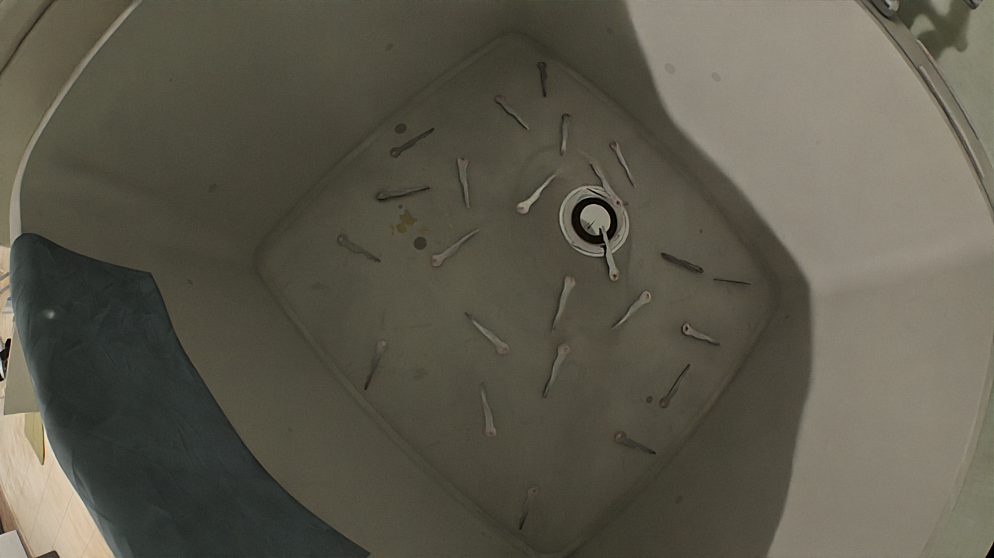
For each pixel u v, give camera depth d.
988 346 0.078
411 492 0.311
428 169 0.434
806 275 0.348
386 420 0.387
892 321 0.186
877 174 0.191
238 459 0.169
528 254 0.417
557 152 0.437
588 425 0.386
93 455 0.076
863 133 0.184
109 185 0.179
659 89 0.369
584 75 0.448
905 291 0.184
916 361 0.139
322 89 0.322
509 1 0.406
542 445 0.382
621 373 0.395
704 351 0.398
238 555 0.109
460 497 0.370
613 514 0.362
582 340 0.401
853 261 0.267
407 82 0.412
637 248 0.418
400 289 0.411
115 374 0.120
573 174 0.433
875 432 0.145
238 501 0.141
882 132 0.164
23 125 0.107
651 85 0.374
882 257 0.224
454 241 0.419
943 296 0.135
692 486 0.300
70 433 0.072
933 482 0.077
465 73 0.457
